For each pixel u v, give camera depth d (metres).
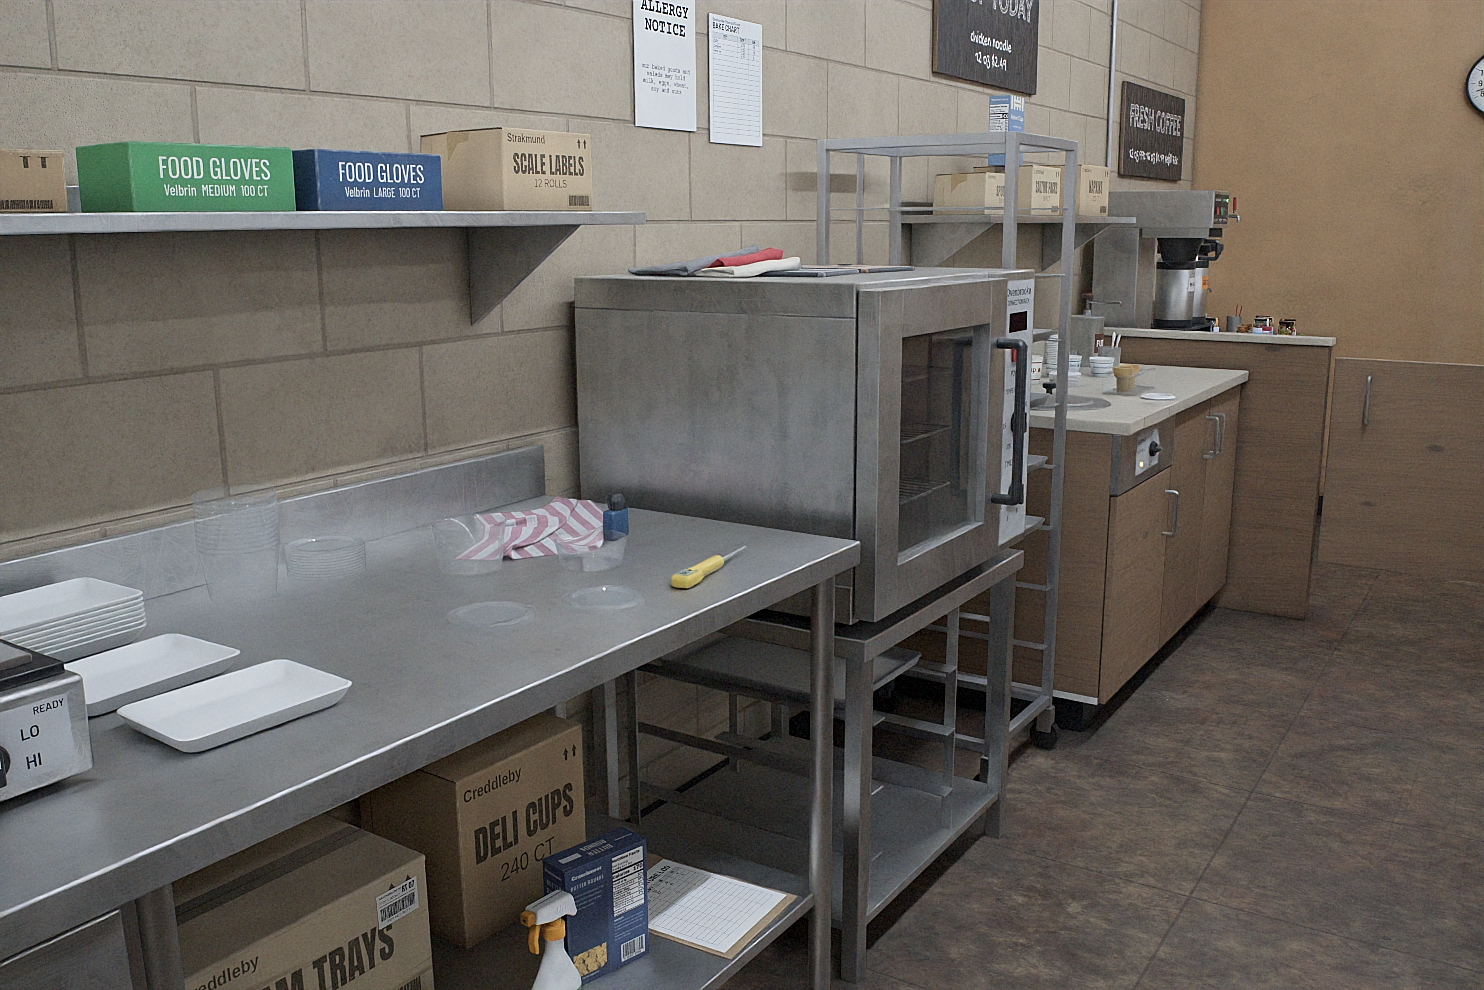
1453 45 5.520
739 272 2.320
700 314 2.302
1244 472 4.594
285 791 1.183
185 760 1.249
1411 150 5.693
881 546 2.207
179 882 1.789
